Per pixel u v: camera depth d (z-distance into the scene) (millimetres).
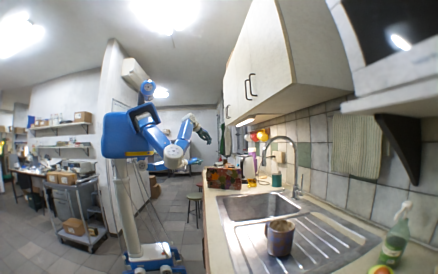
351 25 203
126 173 1057
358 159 455
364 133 432
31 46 1090
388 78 157
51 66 1845
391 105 147
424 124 219
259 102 809
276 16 508
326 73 502
